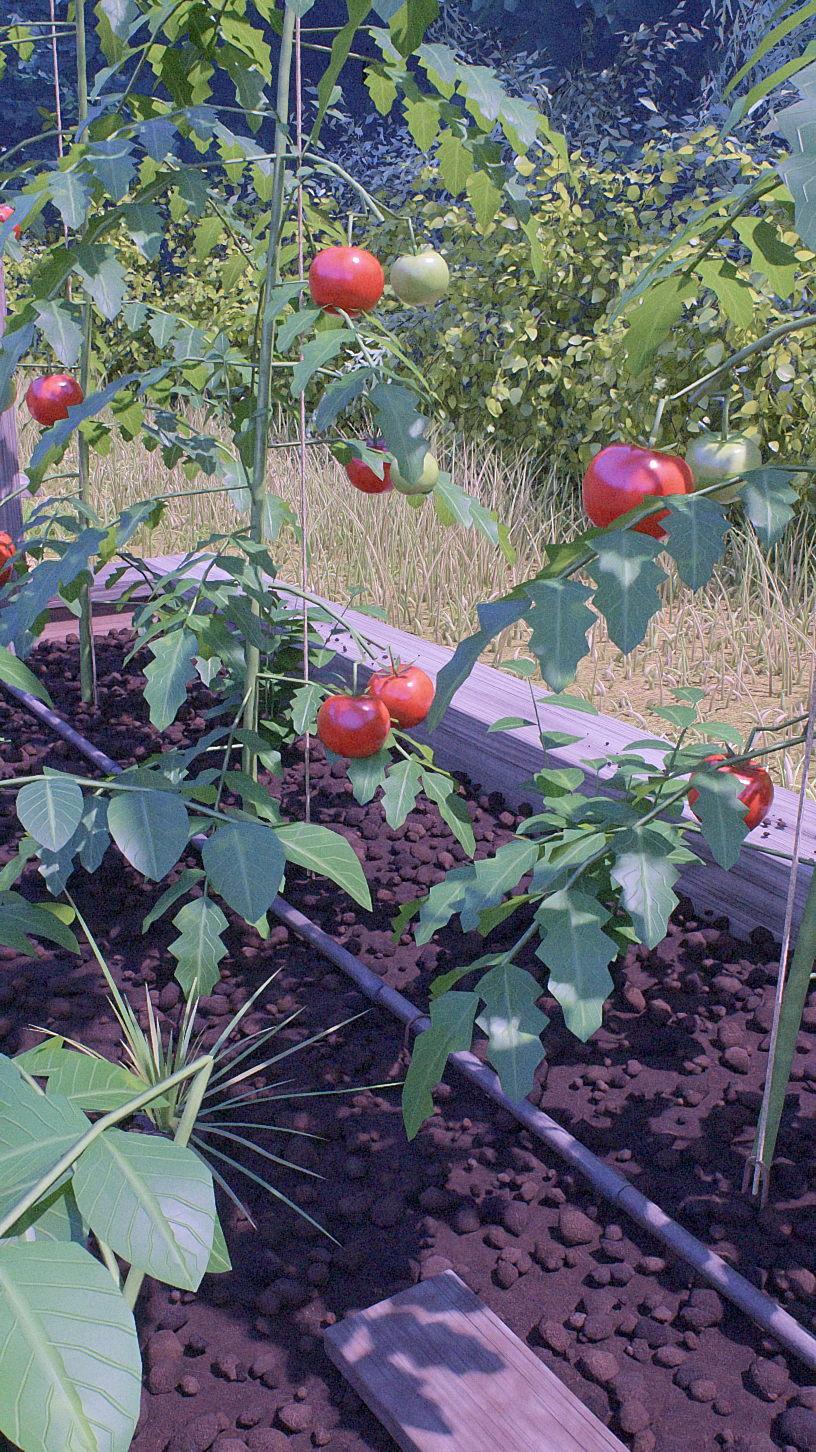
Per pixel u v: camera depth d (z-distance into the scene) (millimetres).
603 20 7388
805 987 858
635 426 5595
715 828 733
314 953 1197
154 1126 945
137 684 1961
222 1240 377
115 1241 260
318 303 1106
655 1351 766
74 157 1114
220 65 1387
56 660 2073
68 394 1551
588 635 3996
